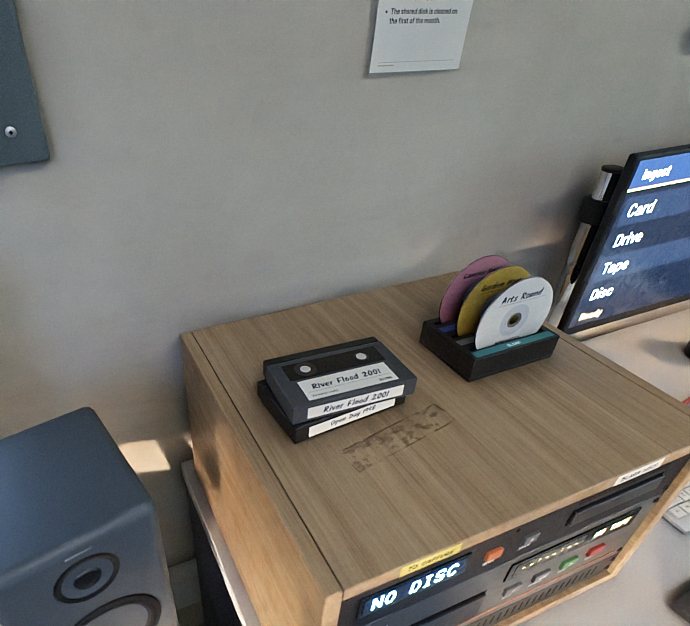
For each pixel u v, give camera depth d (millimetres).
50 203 629
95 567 440
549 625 701
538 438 569
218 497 777
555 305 1063
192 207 701
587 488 512
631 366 1164
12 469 479
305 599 479
